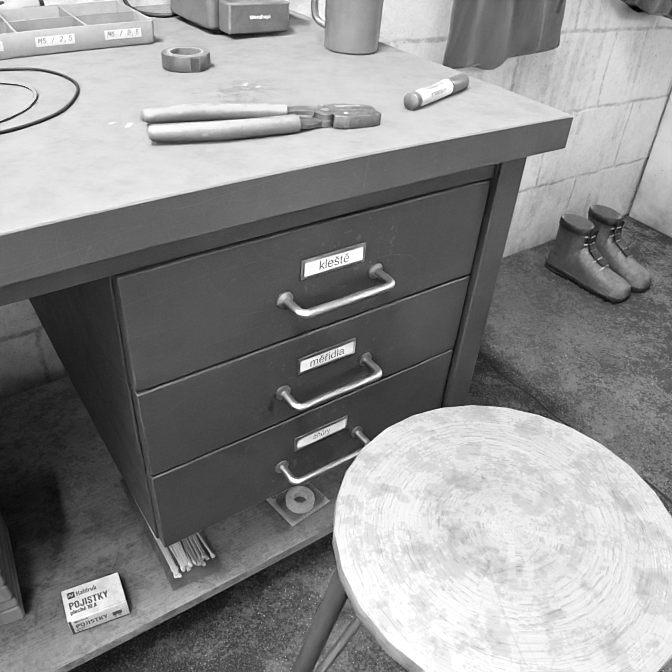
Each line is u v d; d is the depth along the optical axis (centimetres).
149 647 104.8
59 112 61.1
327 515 109.2
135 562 99.0
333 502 111.5
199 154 55.0
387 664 105.8
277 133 59.4
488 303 89.4
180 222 50.0
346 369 79.5
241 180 51.3
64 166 51.4
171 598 94.6
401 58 87.8
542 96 186.2
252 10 89.0
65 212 45.0
